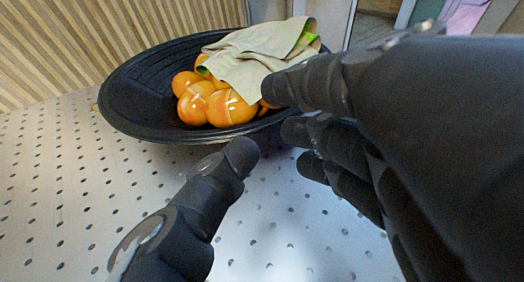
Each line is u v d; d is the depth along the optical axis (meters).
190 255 0.056
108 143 0.291
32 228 0.205
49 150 0.287
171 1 0.431
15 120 0.344
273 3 1.254
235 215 0.204
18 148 0.293
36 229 0.204
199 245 0.060
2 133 0.320
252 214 0.204
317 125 0.074
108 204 0.220
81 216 0.212
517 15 0.640
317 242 0.182
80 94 0.397
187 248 0.056
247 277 0.166
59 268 0.180
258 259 0.175
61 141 0.299
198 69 0.314
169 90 0.350
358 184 0.071
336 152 0.063
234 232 0.192
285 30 0.268
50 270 0.177
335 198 0.212
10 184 0.247
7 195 0.235
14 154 0.284
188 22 0.474
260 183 0.230
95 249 0.187
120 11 0.389
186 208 0.063
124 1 0.385
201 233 0.062
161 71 0.355
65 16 0.347
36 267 0.179
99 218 0.209
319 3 1.505
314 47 0.264
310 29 0.275
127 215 0.210
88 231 0.200
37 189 0.239
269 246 0.182
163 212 0.062
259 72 0.222
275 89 0.076
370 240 0.181
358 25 3.054
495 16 0.667
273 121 0.197
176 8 0.444
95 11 0.367
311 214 0.201
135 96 0.288
